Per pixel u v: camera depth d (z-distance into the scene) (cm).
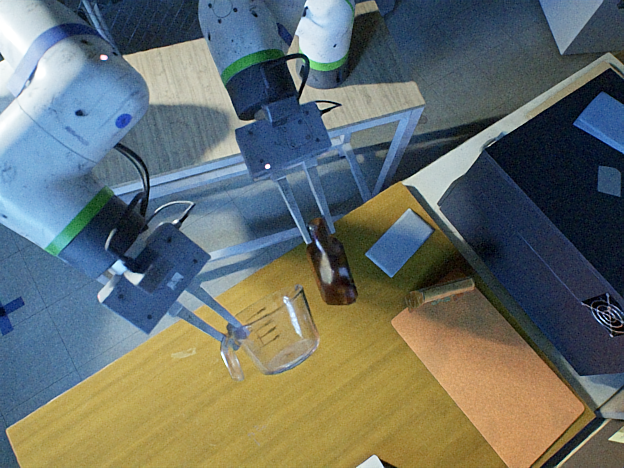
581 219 80.7
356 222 109.4
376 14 134.8
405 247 107.2
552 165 84.6
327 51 111.9
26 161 46.8
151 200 207.7
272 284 103.1
